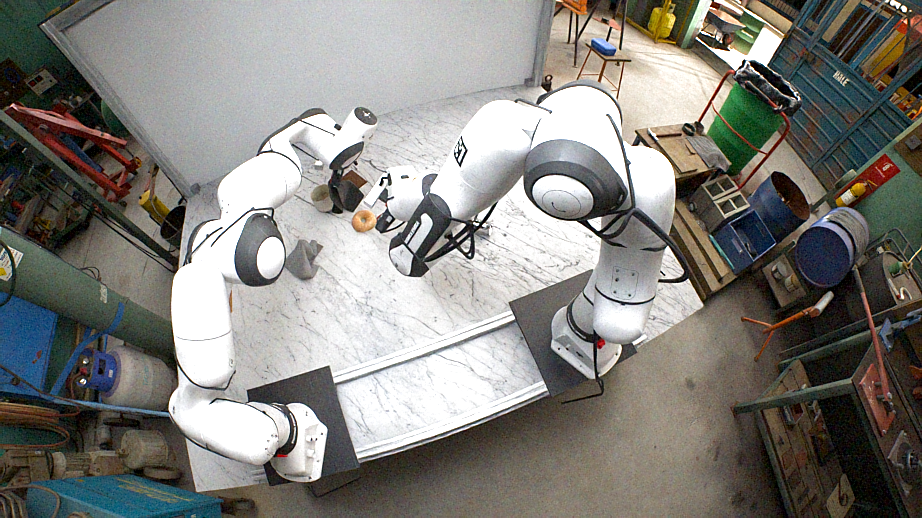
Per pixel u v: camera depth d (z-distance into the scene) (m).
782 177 1.687
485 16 1.086
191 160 1.068
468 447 1.411
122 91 0.655
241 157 1.204
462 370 0.873
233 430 0.407
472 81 1.372
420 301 0.963
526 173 0.340
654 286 0.491
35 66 1.566
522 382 0.856
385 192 0.776
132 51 0.580
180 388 0.392
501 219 1.095
